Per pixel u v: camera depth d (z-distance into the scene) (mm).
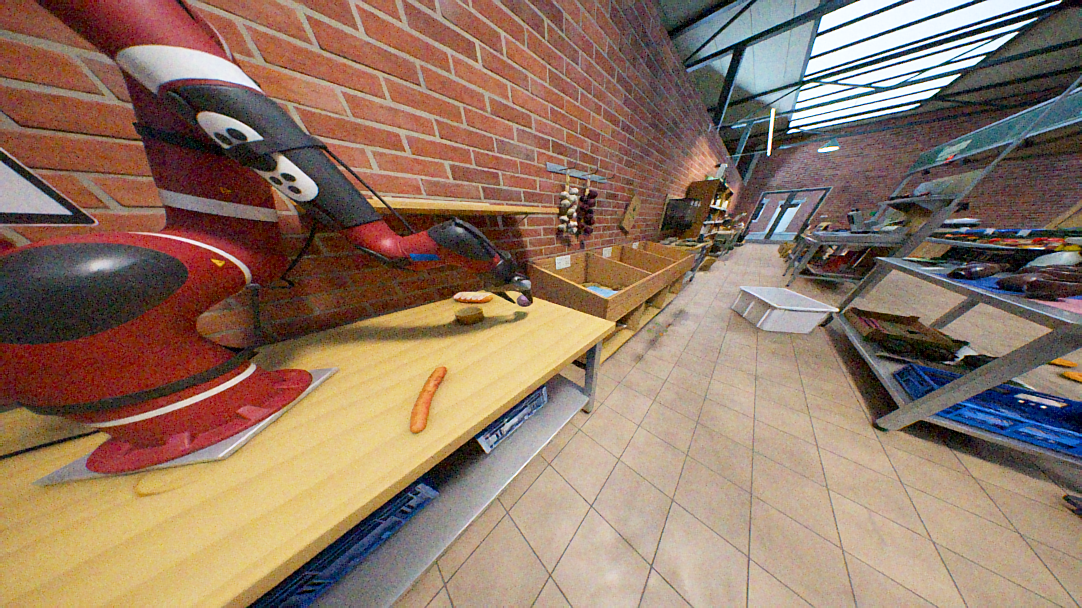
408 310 784
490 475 627
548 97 891
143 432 274
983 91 4180
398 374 446
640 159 1618
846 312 1587
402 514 515
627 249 1890
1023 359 602
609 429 918
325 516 229
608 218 1616
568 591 517
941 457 786
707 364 1318
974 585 513
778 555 565
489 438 656
